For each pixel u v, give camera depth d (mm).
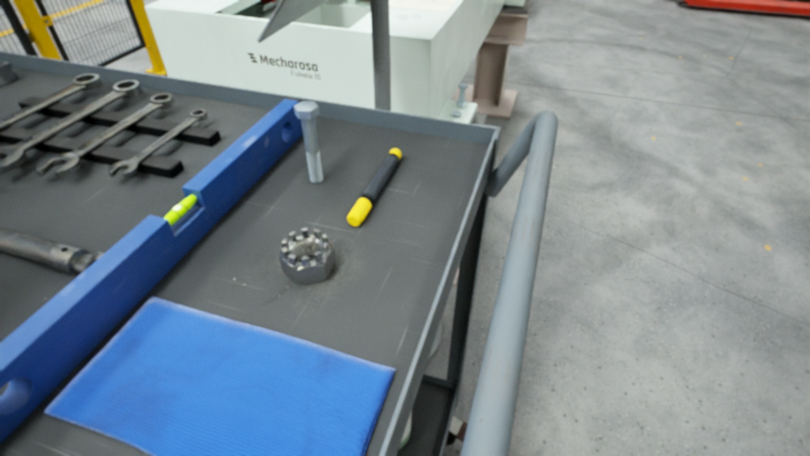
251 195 557
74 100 745
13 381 351
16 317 418
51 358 357
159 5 1215
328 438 332
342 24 1829
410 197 555
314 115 515
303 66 1175
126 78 782
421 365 382
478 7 1514
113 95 712
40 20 2099
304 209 537
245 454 324
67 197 552
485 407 264
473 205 522
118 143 646
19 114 664
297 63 1175
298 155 624
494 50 2338
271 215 529
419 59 1070
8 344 338
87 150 597
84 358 387
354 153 629
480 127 637
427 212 534
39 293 440
